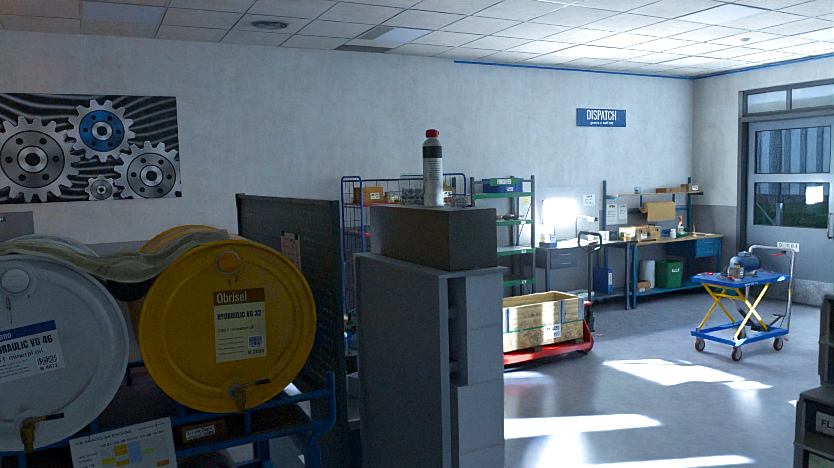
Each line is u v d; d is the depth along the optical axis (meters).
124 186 5.855
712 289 9.254
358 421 2.422
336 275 2.338
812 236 8.010
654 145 9.026
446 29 5.909
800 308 7.984
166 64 5.974
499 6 5.134
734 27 6.085
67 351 1.874
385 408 2.192
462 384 1.858
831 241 7.799
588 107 8.407
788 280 8.334
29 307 1.820
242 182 6.386
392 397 2.132
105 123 5.742
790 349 6.210
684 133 9.297
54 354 1.858
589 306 6.424
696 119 9.303
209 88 6.171
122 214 5.892
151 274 1.981
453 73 7.421
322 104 6.714
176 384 2.028
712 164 9.114
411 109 7.202
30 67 5.460
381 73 7.000
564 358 6.066
